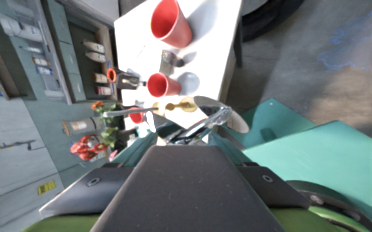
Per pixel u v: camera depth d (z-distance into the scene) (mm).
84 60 1789
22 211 1310
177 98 395
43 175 1772
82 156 437
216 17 260
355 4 555
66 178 1816
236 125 112
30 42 1316
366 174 239
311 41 665
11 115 1361
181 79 364
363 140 230
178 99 394
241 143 1060
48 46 1158
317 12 626
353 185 255
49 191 1577
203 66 309
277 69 785
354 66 602
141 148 82
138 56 458
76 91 1428
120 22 468
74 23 1547
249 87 913
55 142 1779
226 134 1140
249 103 943
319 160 277
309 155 286
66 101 1416
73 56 1312
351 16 569
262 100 884
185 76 352
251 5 776
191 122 387
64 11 1159
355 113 641
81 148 420
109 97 2100
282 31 723
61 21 1140
